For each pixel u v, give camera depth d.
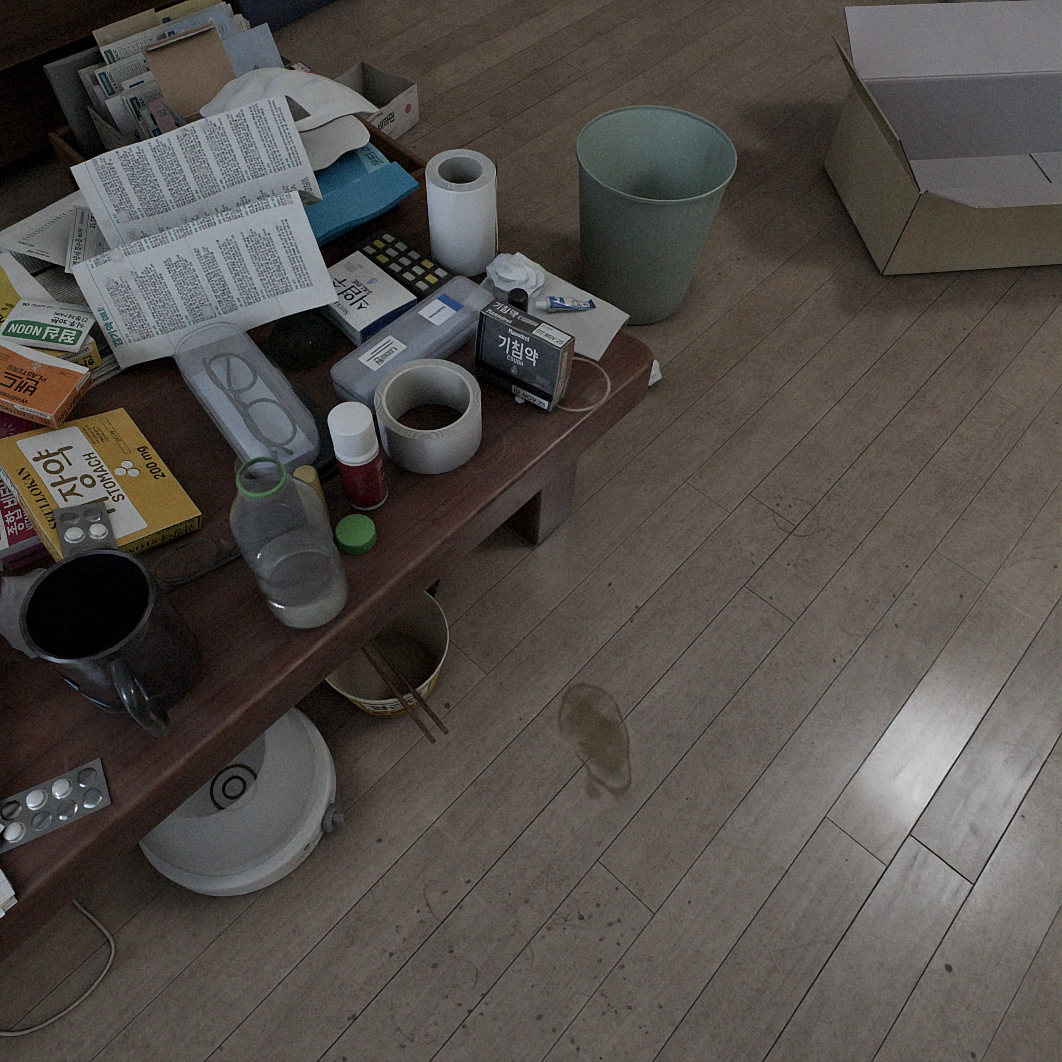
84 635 0.588
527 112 1.584
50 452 0.652
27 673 0.606
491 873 0.847
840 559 1.063
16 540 0.632
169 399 0.751
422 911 0.825
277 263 0.721
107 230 0.787
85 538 0.613
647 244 1.134
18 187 1.416
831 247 1.397
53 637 0.550
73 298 0.795
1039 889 0.855
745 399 1.206
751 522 1.090
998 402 1.218
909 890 0.850
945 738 0.939
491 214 0.807
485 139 1.533
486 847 0.860
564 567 1.044
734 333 1.279
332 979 0.791
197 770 0.596
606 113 1.169
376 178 0.862
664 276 1.192
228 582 0.652
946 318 1.312
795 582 1.043
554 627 0.999
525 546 1.059
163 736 0.542
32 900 0.533
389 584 0.656
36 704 0.594
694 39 1.749
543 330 0.712
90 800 0.557
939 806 0.897
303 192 0.729
